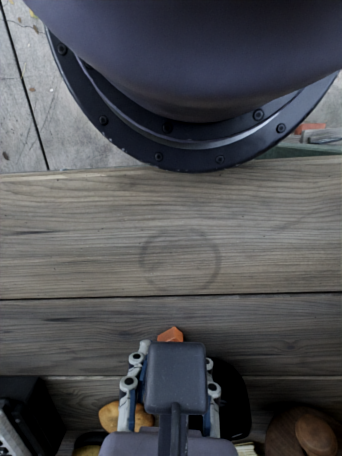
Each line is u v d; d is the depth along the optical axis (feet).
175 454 0.220
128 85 0.168
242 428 0.831
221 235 0.684
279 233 0.674
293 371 0.942
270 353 0.901
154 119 0.358
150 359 0.279
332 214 0.643
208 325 0.848
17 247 0.730
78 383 1.031
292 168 0.593
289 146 1.901
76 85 0.413
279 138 0.439
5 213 0.680
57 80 2.913
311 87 0.401
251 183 0.614
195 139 0.369
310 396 1.008
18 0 2.592
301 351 0.889
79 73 0.405
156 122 0.360
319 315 0.807
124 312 0.836
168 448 0.274
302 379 0.959
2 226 0.699
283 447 0.887
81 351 0.939
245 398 0.801
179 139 0.371
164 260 0.730
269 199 0.631
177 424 0.231
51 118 3.107
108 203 0.654
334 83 2.815
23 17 2.655
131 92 0.198
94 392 1.057
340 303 0.780
